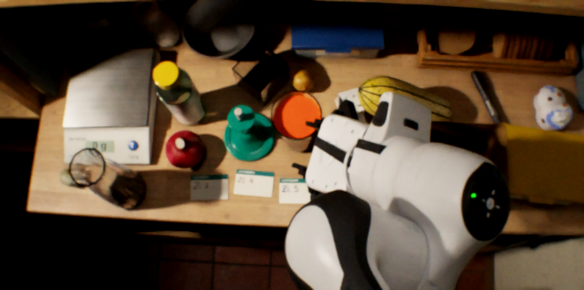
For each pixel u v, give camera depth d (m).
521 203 1.032
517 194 0.973
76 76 1.080
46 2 0.749
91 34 1.162
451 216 0.470
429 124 0.620
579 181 0.968
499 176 0.485
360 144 0.600
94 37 1.160
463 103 1.088
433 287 0.501
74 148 1.067
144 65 1.079
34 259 1.901
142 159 1.062
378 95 0.952
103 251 1.901
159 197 1.063
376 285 0.420
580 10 0.701
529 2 0.702
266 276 1.860
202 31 1.137
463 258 0.489
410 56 1.118
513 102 1.085
